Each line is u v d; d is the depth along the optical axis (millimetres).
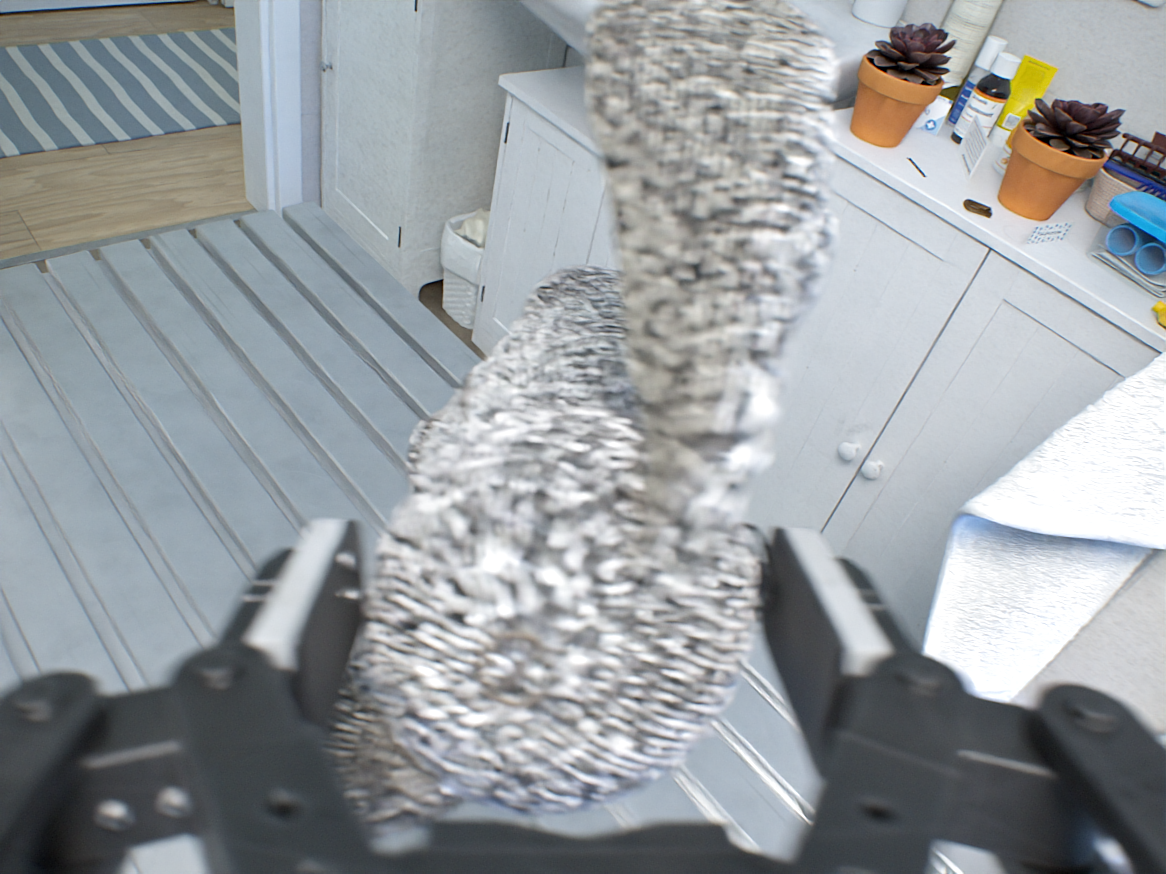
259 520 539
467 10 1600
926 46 1004
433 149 1758
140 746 97
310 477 572
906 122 1055
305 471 575
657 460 129
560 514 128
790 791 476
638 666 125
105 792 96
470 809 434
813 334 1209
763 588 146
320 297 714
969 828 103
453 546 131
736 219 131
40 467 535
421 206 1828
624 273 142
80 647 456
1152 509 438
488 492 136
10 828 81
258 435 590
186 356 632
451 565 130
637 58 158
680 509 119
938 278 1034
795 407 1278
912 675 103
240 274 716
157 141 2303
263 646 110
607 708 125
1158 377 431
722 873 79
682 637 128
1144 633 523
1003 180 1020
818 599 123
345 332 695
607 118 152
